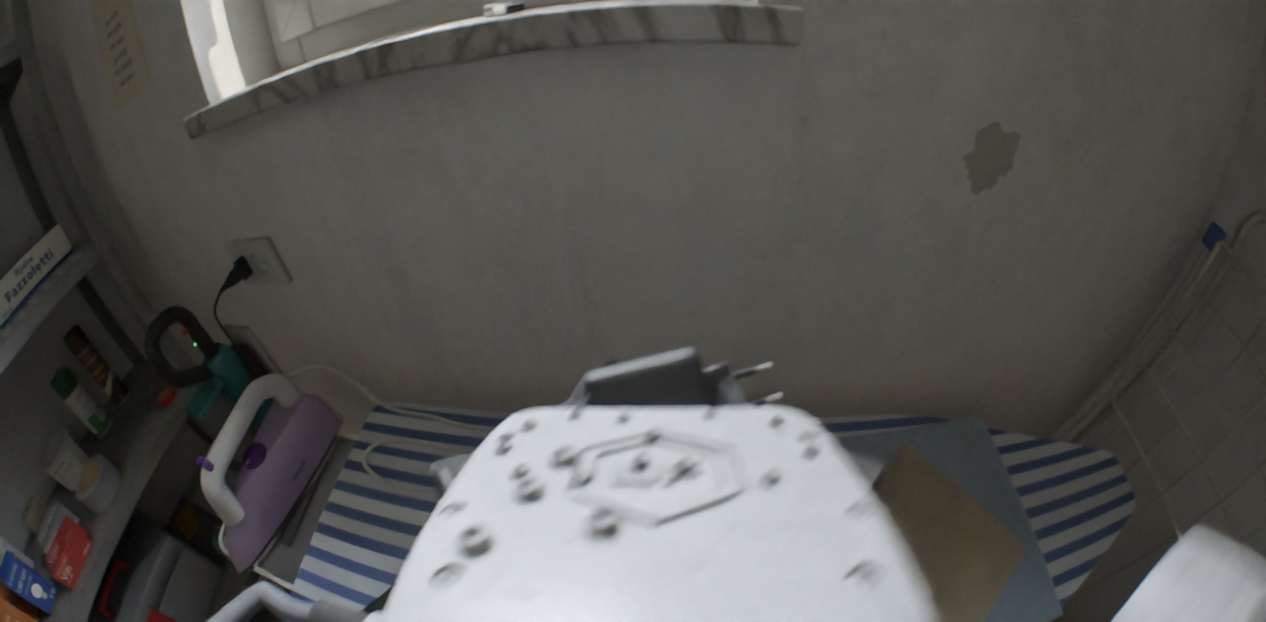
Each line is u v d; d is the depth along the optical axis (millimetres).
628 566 58
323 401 499
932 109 304
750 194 376
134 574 353
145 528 441
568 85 323
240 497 352
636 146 355
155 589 365
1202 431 270
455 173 378
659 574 56
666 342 506
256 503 365
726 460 93
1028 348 484
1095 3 197
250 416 390
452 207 403
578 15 262
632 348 516
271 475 395
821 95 312
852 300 447
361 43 405
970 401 567
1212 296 280
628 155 361
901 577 51
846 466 89
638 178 374
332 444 498
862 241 398
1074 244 365
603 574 56
